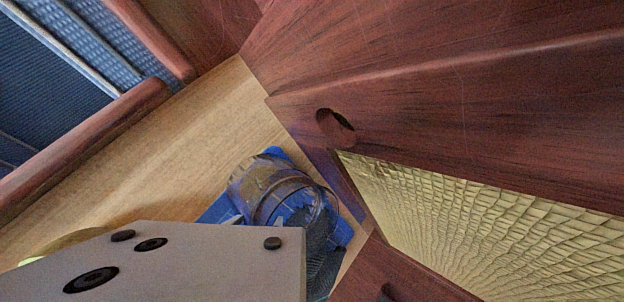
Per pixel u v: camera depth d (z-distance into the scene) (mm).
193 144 142
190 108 134
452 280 227
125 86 151
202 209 158
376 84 60
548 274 81
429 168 75
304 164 233
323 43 81
